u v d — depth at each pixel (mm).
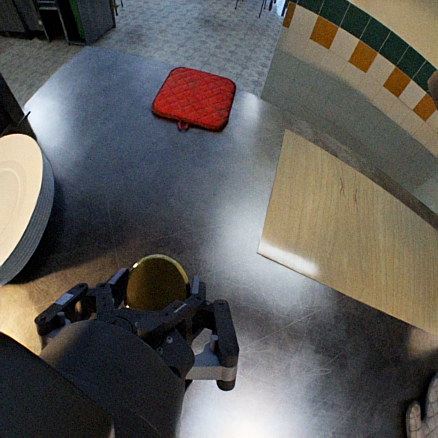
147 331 107
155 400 65
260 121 493
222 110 471
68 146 391
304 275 367
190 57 2038
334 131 1557
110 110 442
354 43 1006
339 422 277
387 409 289
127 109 449
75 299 135
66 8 1643
